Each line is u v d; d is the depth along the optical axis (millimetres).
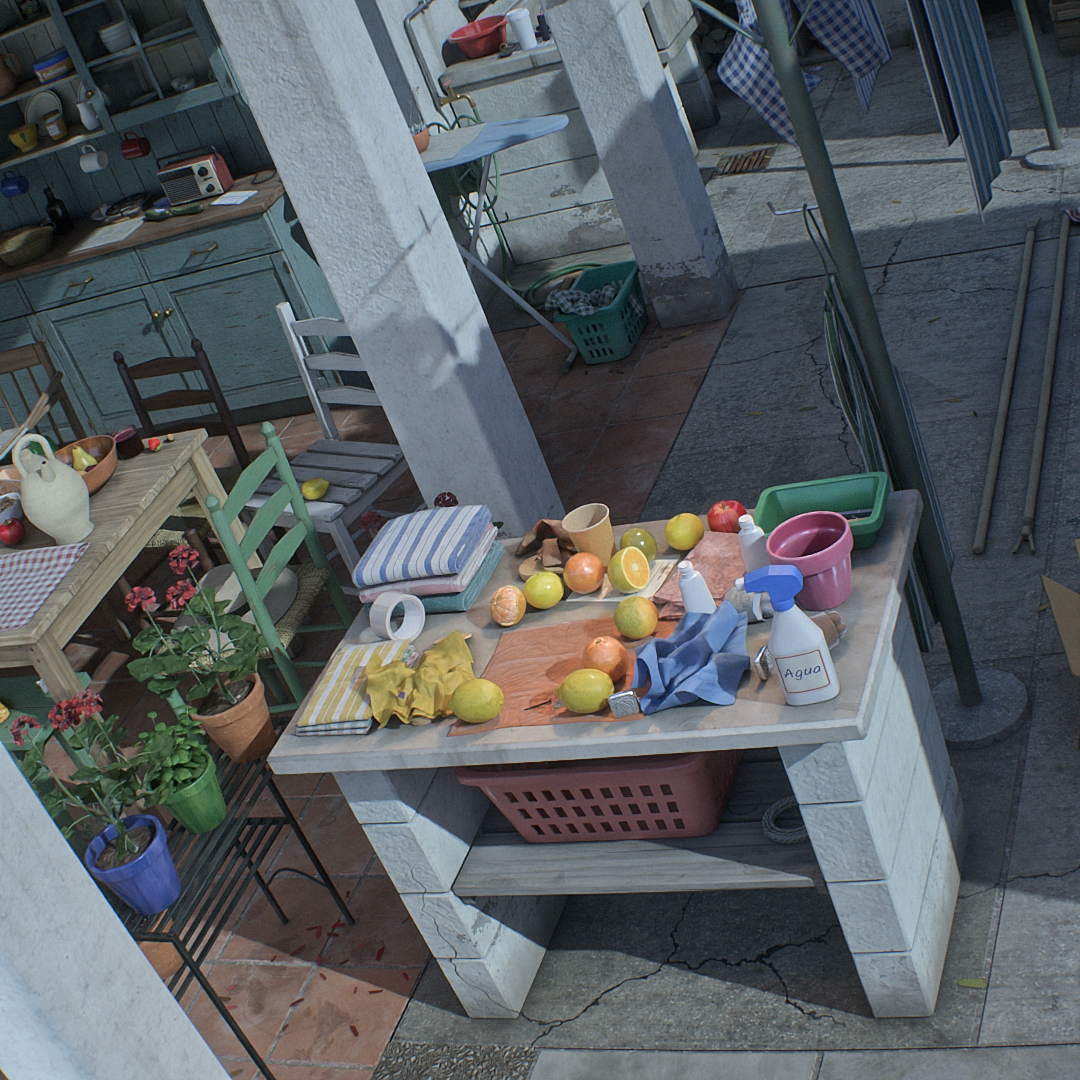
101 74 6082
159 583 5692
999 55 7323
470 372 4202
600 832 3179
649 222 5779
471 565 3257
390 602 3180
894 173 6527
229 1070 3559
